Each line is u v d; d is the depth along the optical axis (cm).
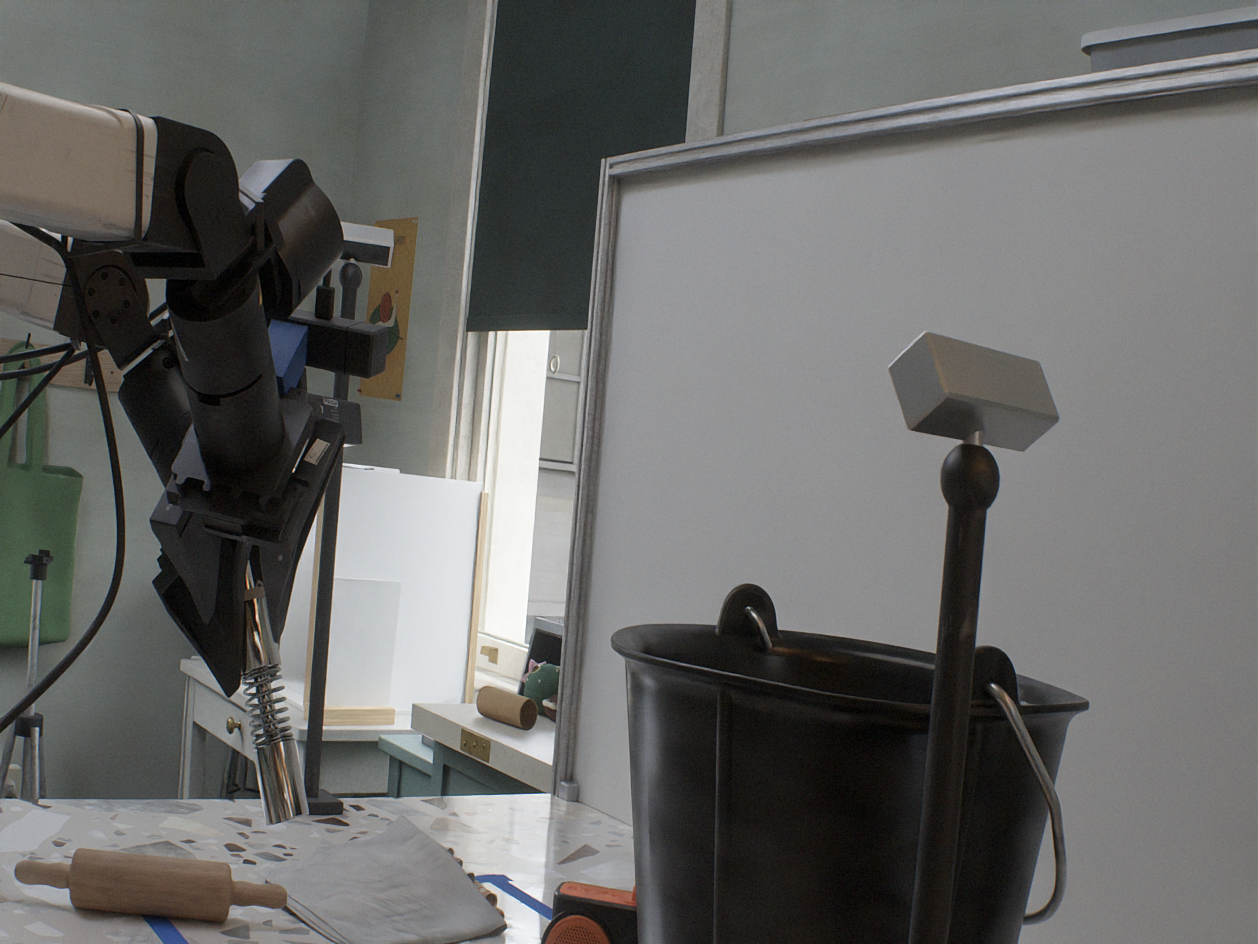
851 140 149.0
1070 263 124.7
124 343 100.4
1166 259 116.2
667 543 171.6
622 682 177.3
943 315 137.2
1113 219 121.0
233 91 415.9
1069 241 124.9
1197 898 109.5
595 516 184.6
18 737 386.7
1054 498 124.7
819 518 149.9
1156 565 115.3
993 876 80.0
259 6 419.1
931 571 136.4
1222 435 110.8
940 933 63.7
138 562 406.1
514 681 349.9
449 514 338.5
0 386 379.6
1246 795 106.6
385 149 422.7
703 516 166.2
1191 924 109.7
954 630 63.7
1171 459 114.7
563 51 346.7
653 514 174.3
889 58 256.8
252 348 84.4
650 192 179.3
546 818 172.3
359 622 314.1
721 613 103.4
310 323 95.3
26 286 99.1
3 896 116.4
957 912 79.0
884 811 77.1
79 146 72.9
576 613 184.4
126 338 100.4
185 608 100.4
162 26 401.5
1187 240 114.6
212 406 85.4
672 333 173.5
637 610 175.7
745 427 161.0
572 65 342.9
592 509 185.0
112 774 403.8
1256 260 109.0
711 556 164.5
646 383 177.3
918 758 76.8
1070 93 123.2
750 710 78.7
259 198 82.1
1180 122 115.6
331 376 440.2
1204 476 112.0
